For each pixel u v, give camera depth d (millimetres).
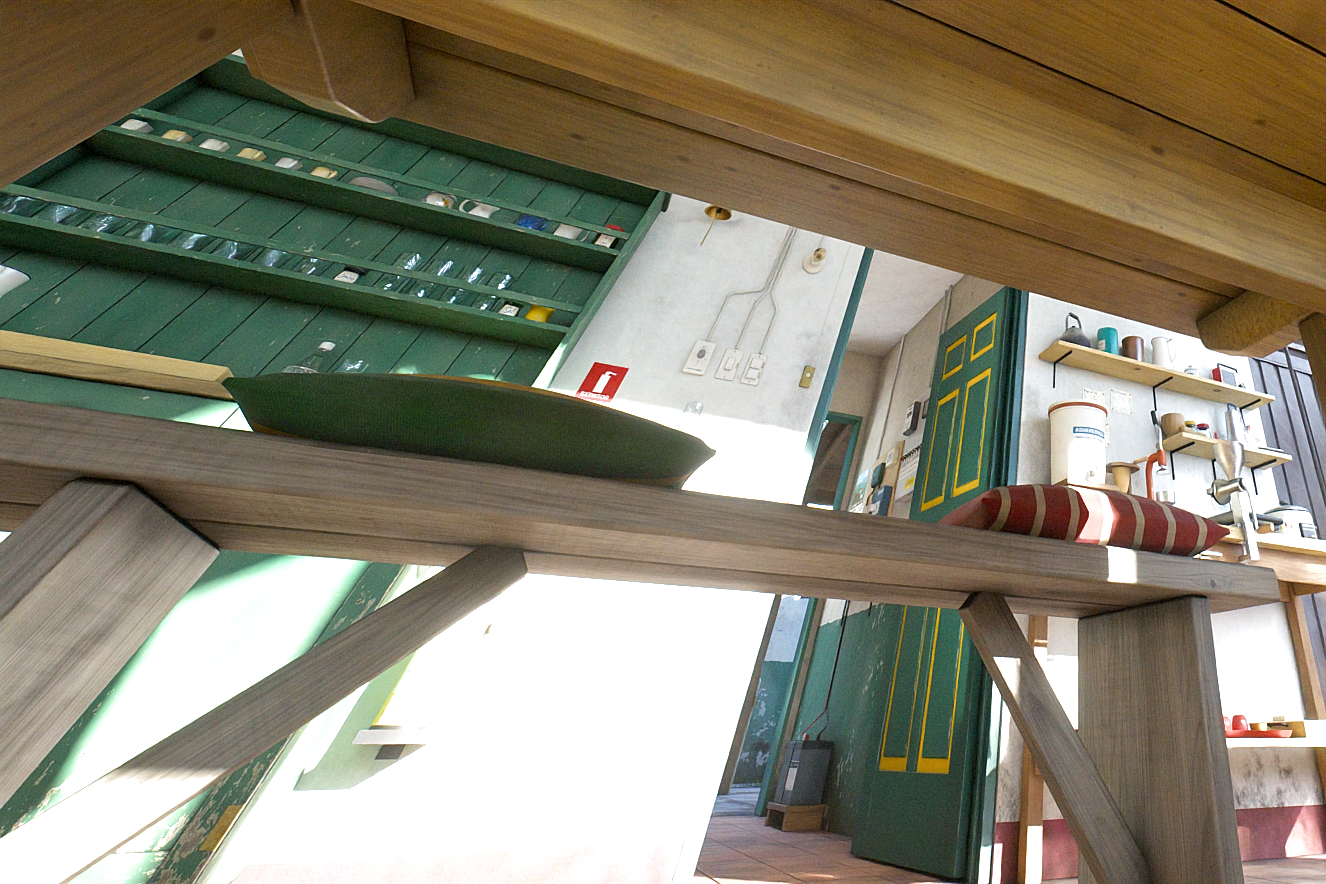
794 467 2345
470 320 2041
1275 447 3689
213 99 2164
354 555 589
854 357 5711
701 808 1724
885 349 5708
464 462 501
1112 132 530
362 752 1511
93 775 1130
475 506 488
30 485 427
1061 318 3436
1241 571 800
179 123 1947
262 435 457
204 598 1302
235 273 1833
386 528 516
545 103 629
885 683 2715
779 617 7628
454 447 521
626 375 2264
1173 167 541
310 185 2042
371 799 1477
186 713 1212
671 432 595
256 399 478
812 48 420
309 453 461
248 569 1352
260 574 1356
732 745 5437
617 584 1912
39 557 386
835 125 390
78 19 329
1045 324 3355
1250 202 566
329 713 1427
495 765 1594
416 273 2005
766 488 2259
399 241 2172
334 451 468
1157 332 3734
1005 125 467
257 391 478
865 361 5738
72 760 1129
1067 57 589
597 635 1824
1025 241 805
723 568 645
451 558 600
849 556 599
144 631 509
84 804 399
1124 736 750
